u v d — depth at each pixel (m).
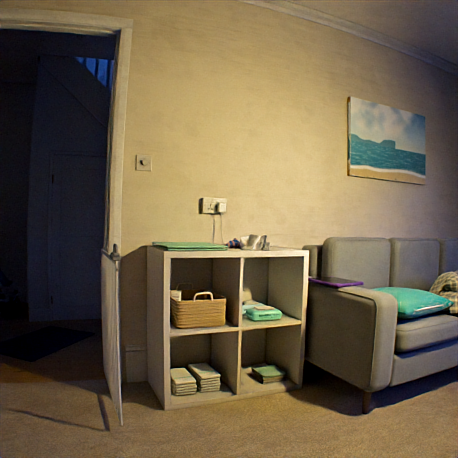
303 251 2.057
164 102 2.153
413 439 1.473
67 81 3.249
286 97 2.464
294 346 2.123
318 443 1.501
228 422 1.694
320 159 2.579
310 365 2.462
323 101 2.581
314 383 2.161
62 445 1.381
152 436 1.534
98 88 3.365
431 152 3.036
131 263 2.112
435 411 1.712
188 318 1.864
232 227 2.342
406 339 1.729
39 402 1.732
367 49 2.740
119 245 2.066
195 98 2.224
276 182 2.451
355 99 2.635
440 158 3.086
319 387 2.101
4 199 3.815
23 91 3.836
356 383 1.748
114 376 1.634
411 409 1.761
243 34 2.332
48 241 3.246
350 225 2.696
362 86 2.720
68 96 3.270
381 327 1.669
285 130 2.467
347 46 2.662
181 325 1.854
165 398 1.782
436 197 3.070
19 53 3.067
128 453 1.385
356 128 2.648
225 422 1.693
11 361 2.225
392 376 1.746
